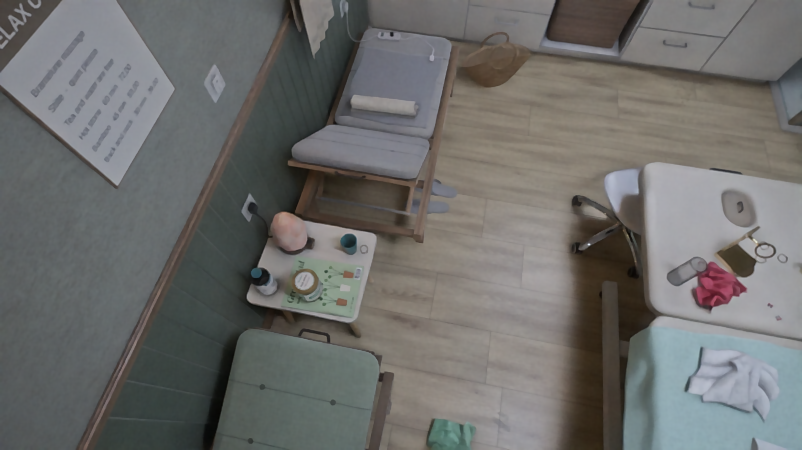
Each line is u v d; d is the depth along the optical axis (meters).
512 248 2.255
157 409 1.261
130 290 1.064
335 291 1.627
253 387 1.489
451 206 2.370
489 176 2.460
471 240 2.276
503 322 2.078
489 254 2.240
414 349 2.020
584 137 2.586
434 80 2.305
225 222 1.462
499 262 2.219
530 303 2.121
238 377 1.497
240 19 1.340
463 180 2.447
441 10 2.699
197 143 1.232
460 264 2.214
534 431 1.862
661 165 1.751
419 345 2.028
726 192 1.725
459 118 2.653
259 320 1.914
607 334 1.968
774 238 1.599
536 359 1.999
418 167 1.685
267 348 1.504
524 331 2.058
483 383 1.951
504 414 1.893
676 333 1.432
